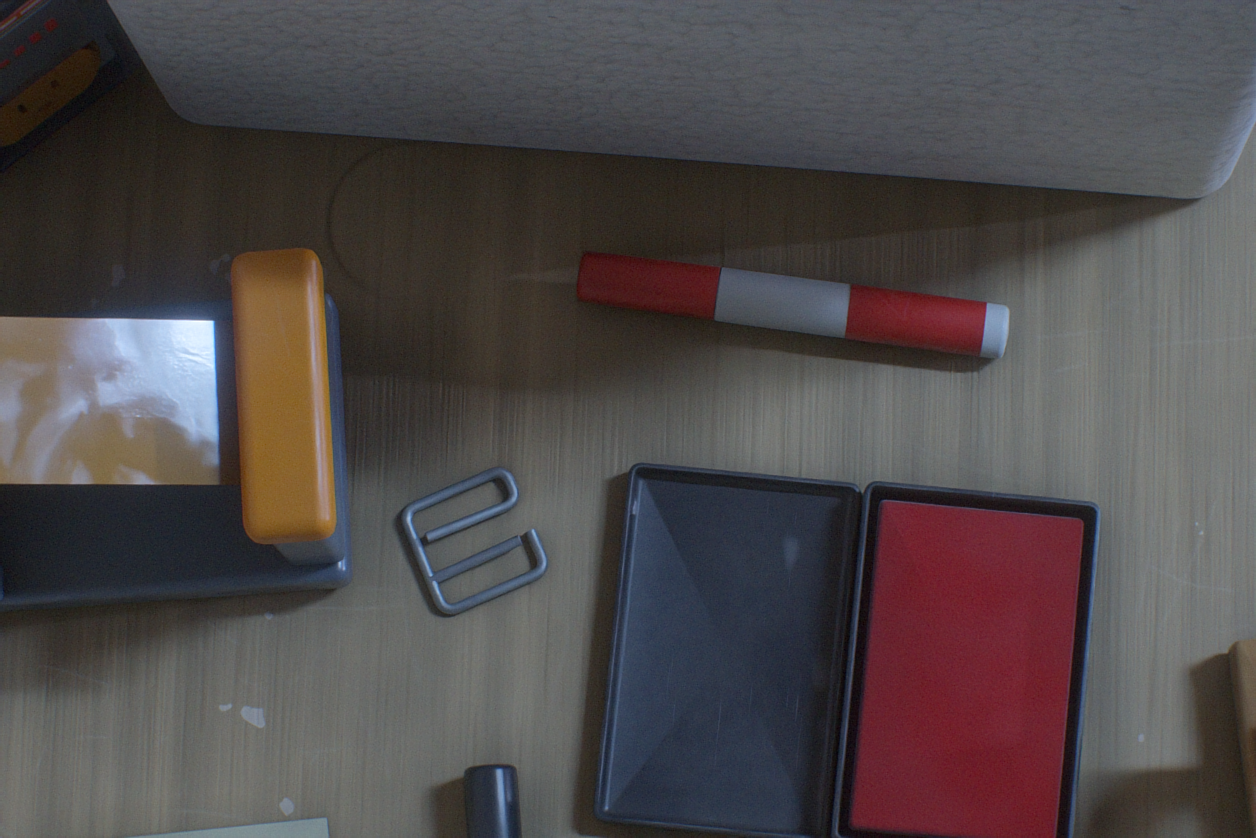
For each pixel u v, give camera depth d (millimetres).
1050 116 1053
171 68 1084
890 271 1135
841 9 970
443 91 1085
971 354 1121
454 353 1135
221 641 1121
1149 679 1109
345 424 1133
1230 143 1070
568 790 1109
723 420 1128
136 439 1041
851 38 995
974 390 1127
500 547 1117
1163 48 977
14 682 1121
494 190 1145
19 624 1125
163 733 1117
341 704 1116
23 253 1147
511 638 1118
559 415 1131
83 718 1118
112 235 1147
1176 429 1123
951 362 1129
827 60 1018
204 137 1152
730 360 1132
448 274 1140
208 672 1120
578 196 1143
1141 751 1104
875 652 1099
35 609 1117
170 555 1105
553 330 1136
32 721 1119
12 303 1144
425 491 1128
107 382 1041
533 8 994
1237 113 1035
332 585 1110
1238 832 1099
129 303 1142
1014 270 1134
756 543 1118
